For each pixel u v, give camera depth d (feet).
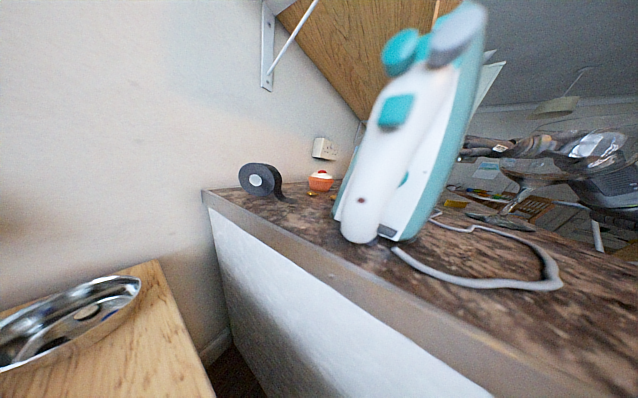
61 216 0.505
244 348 1.424
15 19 0.348
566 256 0.518
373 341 0.342
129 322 0.479
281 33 0.842
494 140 0.922
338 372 0.477
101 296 0.528
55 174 0.466
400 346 0.299
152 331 0.463
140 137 0.576
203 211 0.893
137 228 0.678
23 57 0.369
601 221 1.055
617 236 8.894
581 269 0.441
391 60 0.179
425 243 0.491
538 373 0.180
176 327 0.480
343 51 0.960
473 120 7.988
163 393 0.350
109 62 0.463
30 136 0.413
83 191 0.520
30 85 0.388
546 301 0.298
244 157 0.968
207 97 0.691
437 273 0.324
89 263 0.601
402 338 0.291
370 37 0.835
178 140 0.670
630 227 0.939
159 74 0.551
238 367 1.584
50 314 0.446
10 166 0.408
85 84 0.446
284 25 0.823
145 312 0.512
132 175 0.599
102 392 0.341
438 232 0.603
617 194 0.849
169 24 0.524
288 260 0.472
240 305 1.035
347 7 0.692
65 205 0.502
